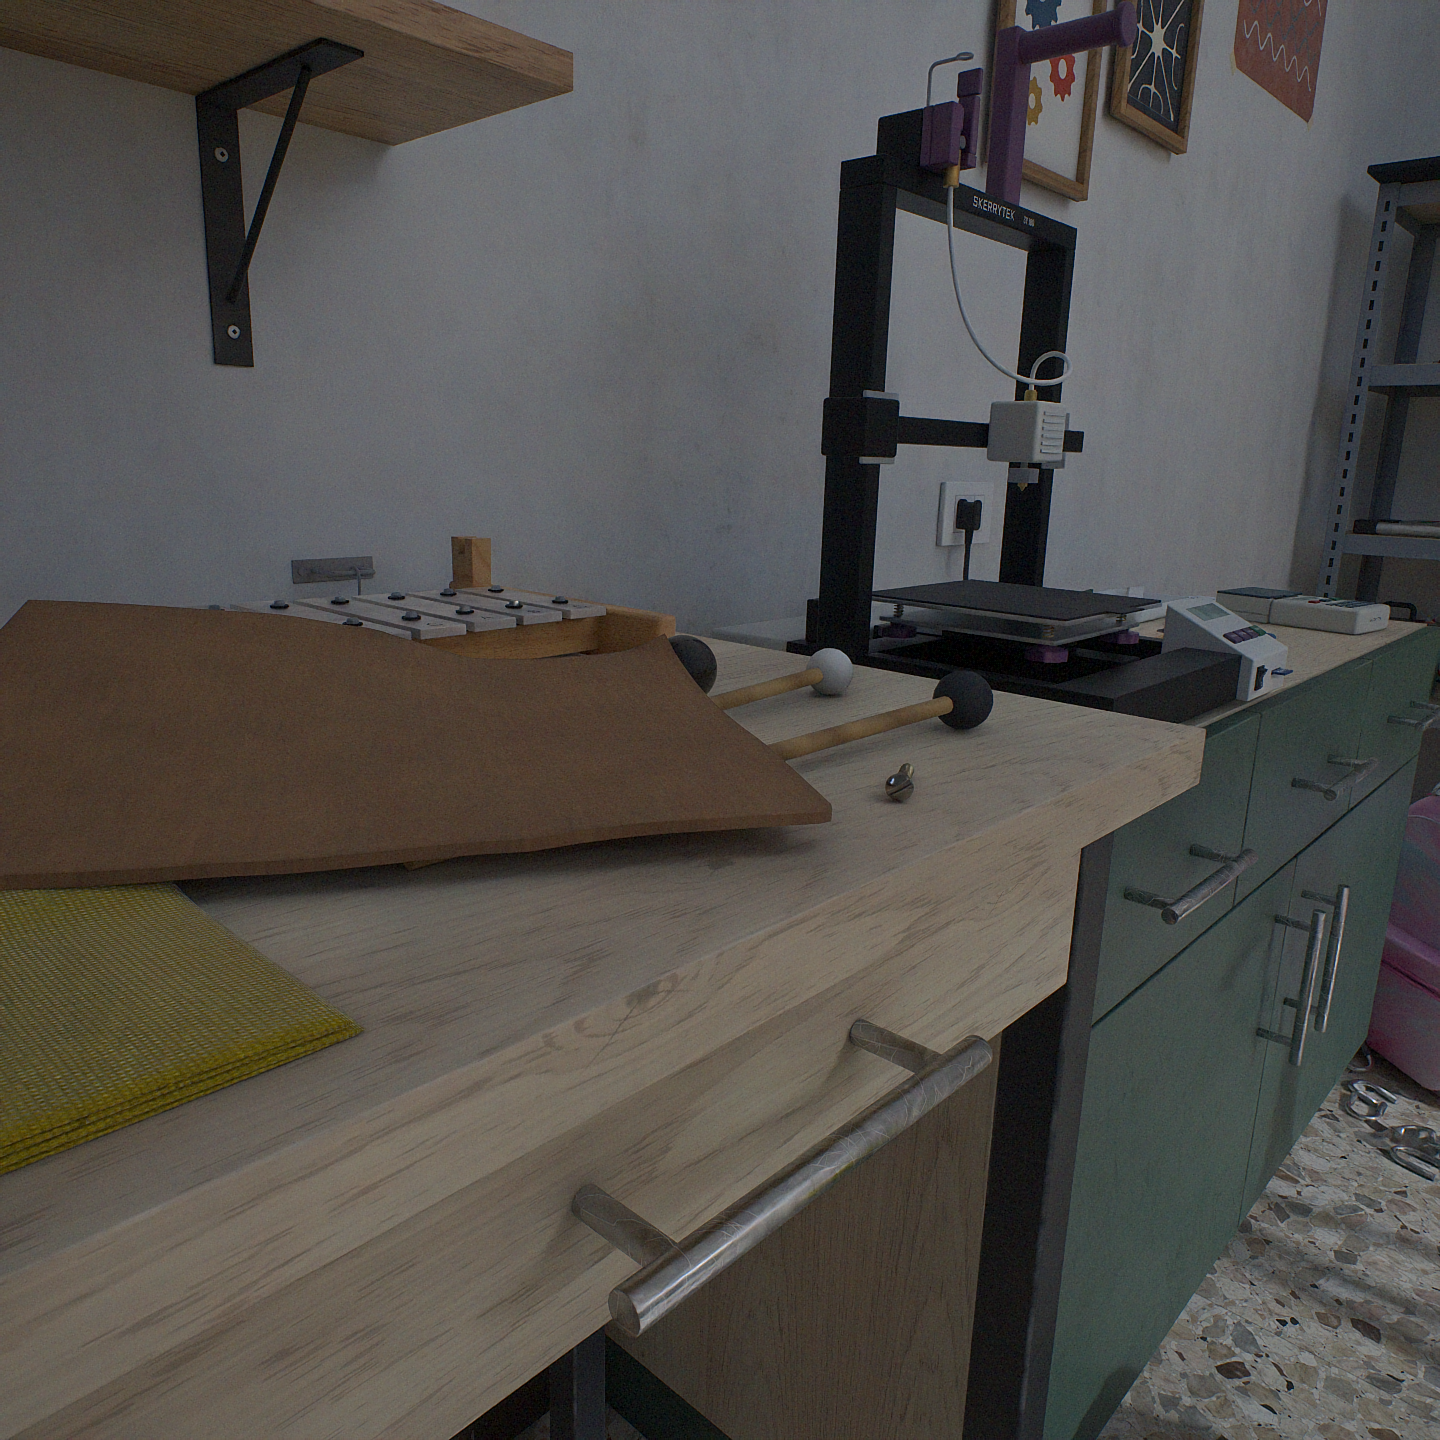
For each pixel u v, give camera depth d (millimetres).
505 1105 229
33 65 581
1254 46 1782
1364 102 2258
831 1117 388
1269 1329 1194
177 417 665
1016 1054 560
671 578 1005
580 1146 293
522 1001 245
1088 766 452
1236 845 955
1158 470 1800
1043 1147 558
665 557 994
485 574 718
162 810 320
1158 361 1723
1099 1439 1053
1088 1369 905
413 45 549
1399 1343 1181
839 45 1045
